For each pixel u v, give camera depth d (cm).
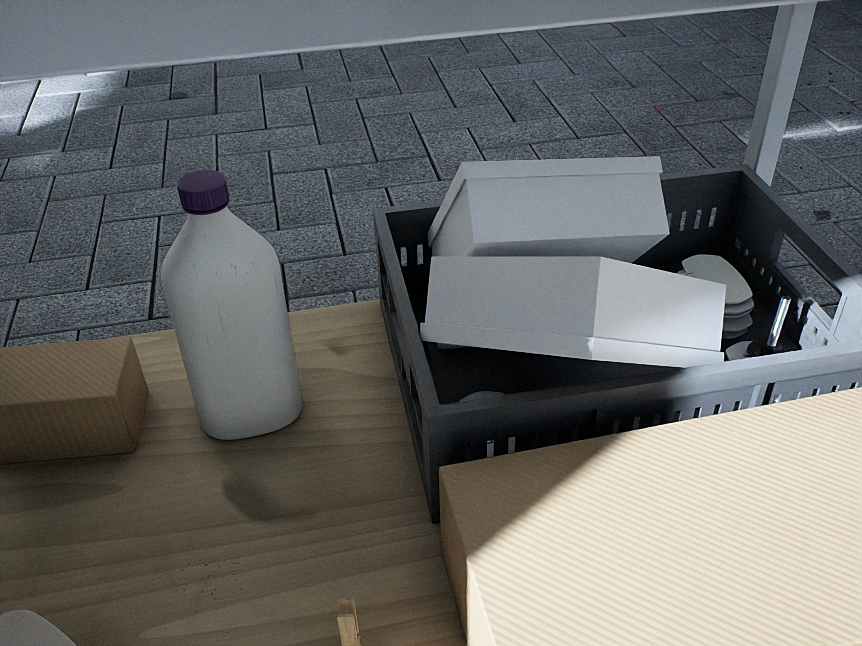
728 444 60.6
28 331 133.3
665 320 62.3
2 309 138.0
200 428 77.2
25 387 71.7
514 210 68.9
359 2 20.0
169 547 66.8
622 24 236.3
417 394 71.1
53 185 170.9
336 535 67.4
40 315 136.5
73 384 71.8
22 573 65.2
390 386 81.0
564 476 58.6
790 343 82.9
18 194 168.0
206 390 71.7
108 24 19.1
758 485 57.6
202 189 62.2
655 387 63.3
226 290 65.8
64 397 70.6
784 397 68.1
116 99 203.7
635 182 71.4
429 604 62.3
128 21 19.1
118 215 160.8
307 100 200.9
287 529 67.9
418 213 83.9
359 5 20.0
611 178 71.1
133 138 186.8
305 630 60.8
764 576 51.9
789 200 159.1
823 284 138.1
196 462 73.9
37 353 75.2
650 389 63.3
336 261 146.7
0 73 19.3
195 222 64.2
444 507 59.8
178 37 19.6
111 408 71.4
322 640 60.2
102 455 74.8
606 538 54.4
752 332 84.4
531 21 21.1
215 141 185.5
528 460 59.8
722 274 84.9
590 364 81.2
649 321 60.9
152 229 156.6
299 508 69.6
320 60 220.6
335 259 147.2
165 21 19.3
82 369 73.3
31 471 73.5
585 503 56.7
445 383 79.6
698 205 90.0
